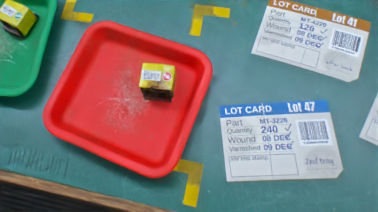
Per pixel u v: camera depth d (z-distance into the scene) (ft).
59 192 1.367
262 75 1.428
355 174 1.249
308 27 1.470
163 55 1.488
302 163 1.280
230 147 1.338
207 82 1.368
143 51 1.522
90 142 1.345
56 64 1.576
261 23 1.512
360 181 1.238
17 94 1.463
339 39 1.433
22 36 1.603
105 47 1.563
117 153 1.318
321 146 1.293
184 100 1.423
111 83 1.495
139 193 1.325
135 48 1.531
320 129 1.316
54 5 1.602
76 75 1.491
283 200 1.250
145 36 1.478
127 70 1.507
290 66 1.426
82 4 1.676
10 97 1.547
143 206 1.306
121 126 1.420
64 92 1.455
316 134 1.311
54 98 1.431
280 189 1.264
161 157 1.352
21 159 1.436
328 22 1.466
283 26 1.488
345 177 1.250
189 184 1.310
